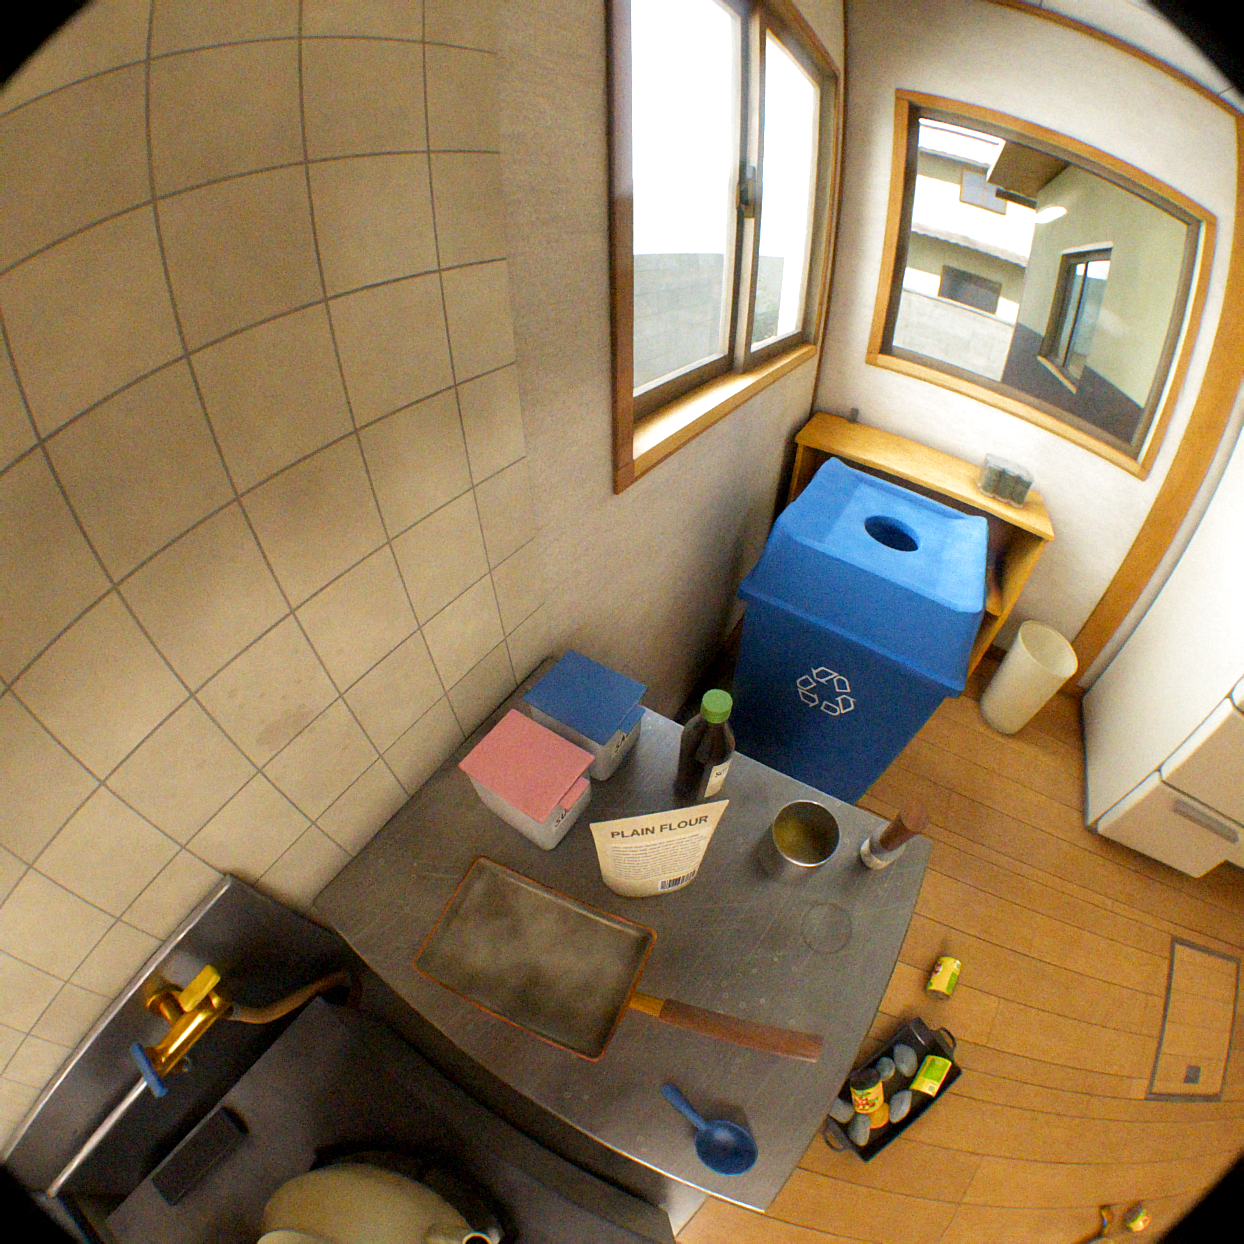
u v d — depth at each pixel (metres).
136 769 0.239
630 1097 0.317
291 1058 0.314
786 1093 0.308
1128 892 0.950
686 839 0.402
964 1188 0.460
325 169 0.194
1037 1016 0.777
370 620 0.412
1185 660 0.874
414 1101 0.307
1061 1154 0.406
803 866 0.428
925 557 0.913
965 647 0.784
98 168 0.074
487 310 0.376
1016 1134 0.529
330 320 0.264
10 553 0.129
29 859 0.150
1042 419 1.160
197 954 0.293
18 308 0.081
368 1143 0.257
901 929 0.416
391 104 0.194
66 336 0.117
